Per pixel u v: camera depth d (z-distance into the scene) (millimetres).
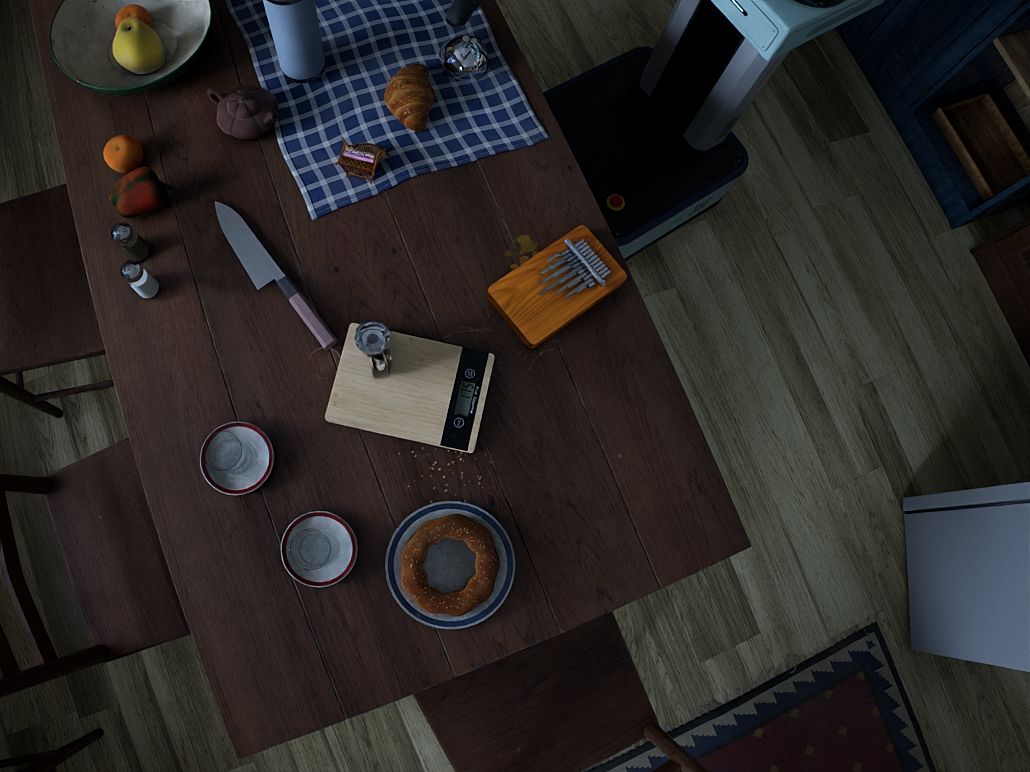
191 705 1575
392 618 975
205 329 1035
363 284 1082
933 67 1981
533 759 1229
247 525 979
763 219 2064
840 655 1786
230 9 1169
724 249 2022
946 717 1784
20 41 1913
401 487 1019
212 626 941
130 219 1060
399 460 1027
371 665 957
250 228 1080
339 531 985
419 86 1117
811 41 2265
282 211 1096
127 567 1218
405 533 987
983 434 1998
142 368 1010
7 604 1568
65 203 1358
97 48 1107
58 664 1030
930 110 2139
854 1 999
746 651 1764
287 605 961
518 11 2136
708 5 1411
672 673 1730
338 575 965
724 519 1066
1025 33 1775
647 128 1780
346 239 1095
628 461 1068
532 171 1162
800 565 1834
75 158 1072
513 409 1065
